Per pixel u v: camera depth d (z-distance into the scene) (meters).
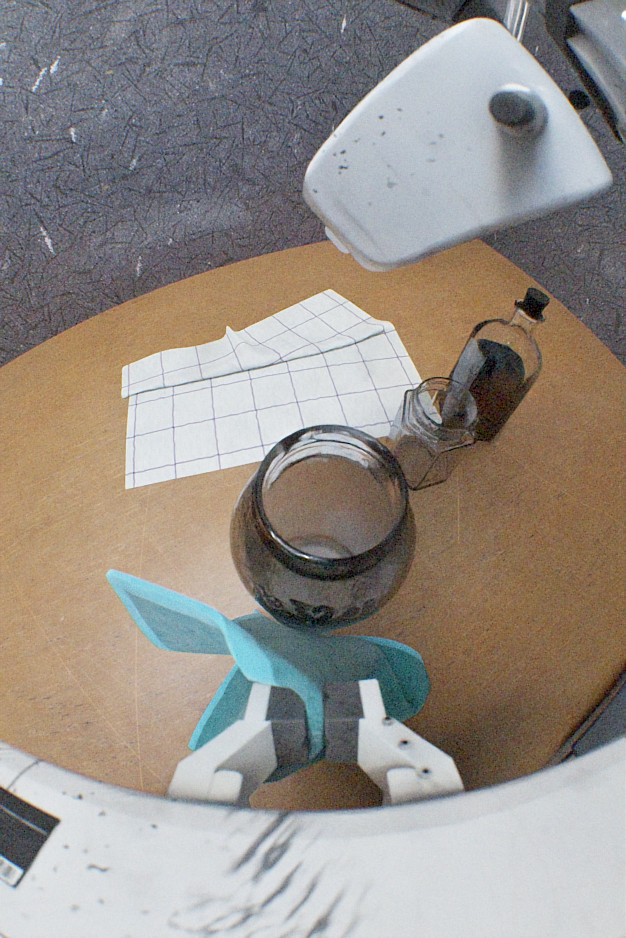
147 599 0.095
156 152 0.309
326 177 0.067
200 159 0.349
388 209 0.068
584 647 0.282
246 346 0.413
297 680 0.076
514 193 0.052
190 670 0.270
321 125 0.368
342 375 0.419
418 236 0.071
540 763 0.229
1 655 0.249
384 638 0.291
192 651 0.114
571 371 0.462
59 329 0.448
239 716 0.227
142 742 0.234
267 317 0.466
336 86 0.311
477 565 0.323
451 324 0.482
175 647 0.114
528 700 0.261
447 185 0.057
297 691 0.077
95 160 0.273
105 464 0.354
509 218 0.057
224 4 0.143
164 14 0.130
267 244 0.532
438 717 0.258
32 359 0.430
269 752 0.070
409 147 0.053
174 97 0.249
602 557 0.327
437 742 0.247
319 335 0.450
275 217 0.491
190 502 0.340
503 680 0.271
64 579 0.295
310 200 0.077
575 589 0.311
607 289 0.447
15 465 0.348
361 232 0.077
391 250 0.077
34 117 0.173
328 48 0.246
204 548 0.320
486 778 0.227
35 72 0.119
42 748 0.213
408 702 0.250
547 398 0.429
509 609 0.303
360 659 0.186
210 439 0.371
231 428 0.379
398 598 0.307
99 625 0.279
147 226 0.399
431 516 0.344
